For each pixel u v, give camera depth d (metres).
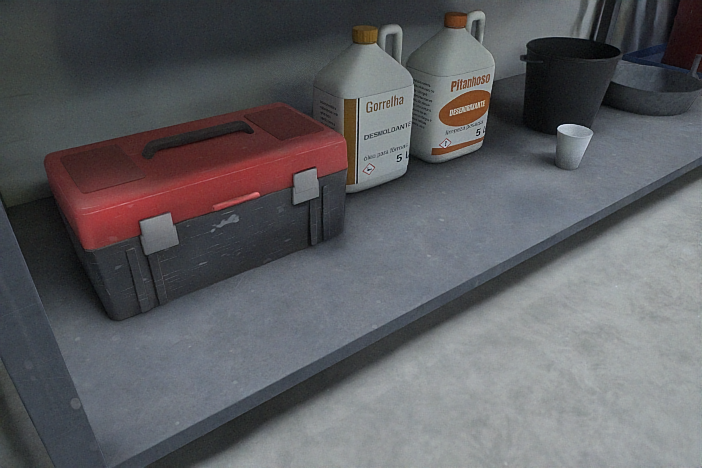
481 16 1.082
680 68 1.828
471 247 0.873
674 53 1.878
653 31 2.161
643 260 1.155
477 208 0.980
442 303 0.784
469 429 0.787
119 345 0.677
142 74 1.030
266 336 0.694
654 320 0.993
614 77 1.566
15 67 0.900
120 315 0.710
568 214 0.966
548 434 0.781
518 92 1.550
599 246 1.199
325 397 0.834
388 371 0.881
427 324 0.977
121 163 0.711
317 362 0.663
